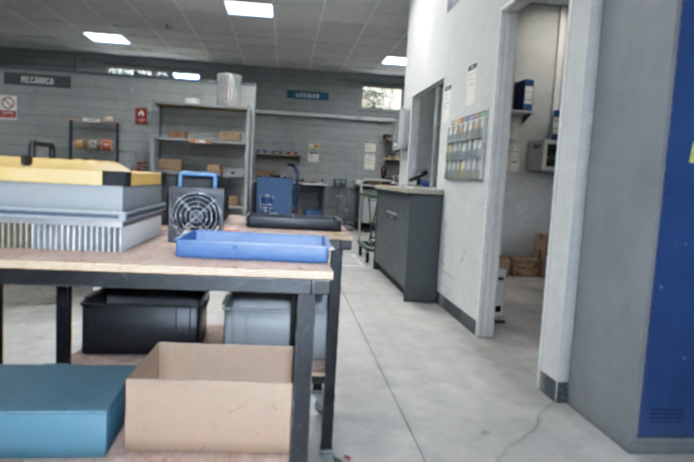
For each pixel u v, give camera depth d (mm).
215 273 1049
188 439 1267
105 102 7413
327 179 11447
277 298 2215
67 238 1149
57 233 1149
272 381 1551
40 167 1154
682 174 2092
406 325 3960
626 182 2280
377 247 6212
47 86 7316
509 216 6611
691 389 2178
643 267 2149
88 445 1220
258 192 7455
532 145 6442
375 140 11471
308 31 8214
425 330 3854
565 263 2631
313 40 8764
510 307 4743
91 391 1321
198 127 7562
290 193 7499
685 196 2102
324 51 9479
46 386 1335
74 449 1217
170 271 1040
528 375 3044
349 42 8759
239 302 2201
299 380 1117
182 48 9860
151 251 1199
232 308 1911
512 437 2278
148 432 1260
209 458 1246
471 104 4075
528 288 5691
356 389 2704
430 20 5392
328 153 11401
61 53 10710
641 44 2223
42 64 10694
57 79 7321
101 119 7426
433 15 5287
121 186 1156
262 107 11183
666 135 2072
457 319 4175
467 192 4079
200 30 8522
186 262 1082
